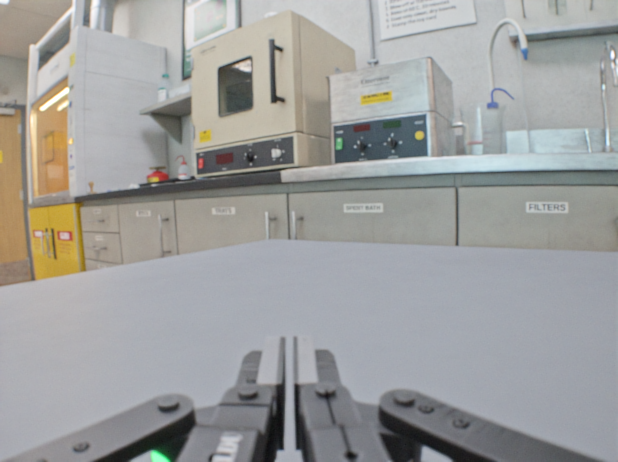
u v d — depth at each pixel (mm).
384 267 552
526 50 956
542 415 153
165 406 77
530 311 307
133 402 188
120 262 1670
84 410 175
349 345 266
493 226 778
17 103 3673
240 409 80
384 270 530
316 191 1053
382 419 80
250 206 1165
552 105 1169
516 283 409
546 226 713
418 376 211
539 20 1123
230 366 237
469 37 1298
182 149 2295
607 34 1011
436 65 984
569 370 192
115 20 2666
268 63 1178
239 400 84
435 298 374
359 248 764
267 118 1206
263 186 1153
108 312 359
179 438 75
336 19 1604
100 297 421
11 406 169
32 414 164
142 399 192
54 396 186
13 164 3703
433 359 232
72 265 1979
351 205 969
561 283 391
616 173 631
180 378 219
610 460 113
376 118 1047
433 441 69
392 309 346
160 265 643
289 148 1171
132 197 1583
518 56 1208
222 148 1336
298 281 483
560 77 1135
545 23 1113
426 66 946
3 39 3093
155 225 1467
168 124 2190
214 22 2027
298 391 94
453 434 67
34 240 2373
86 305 385
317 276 509
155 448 70
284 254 723
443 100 1042
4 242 3658
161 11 2310
